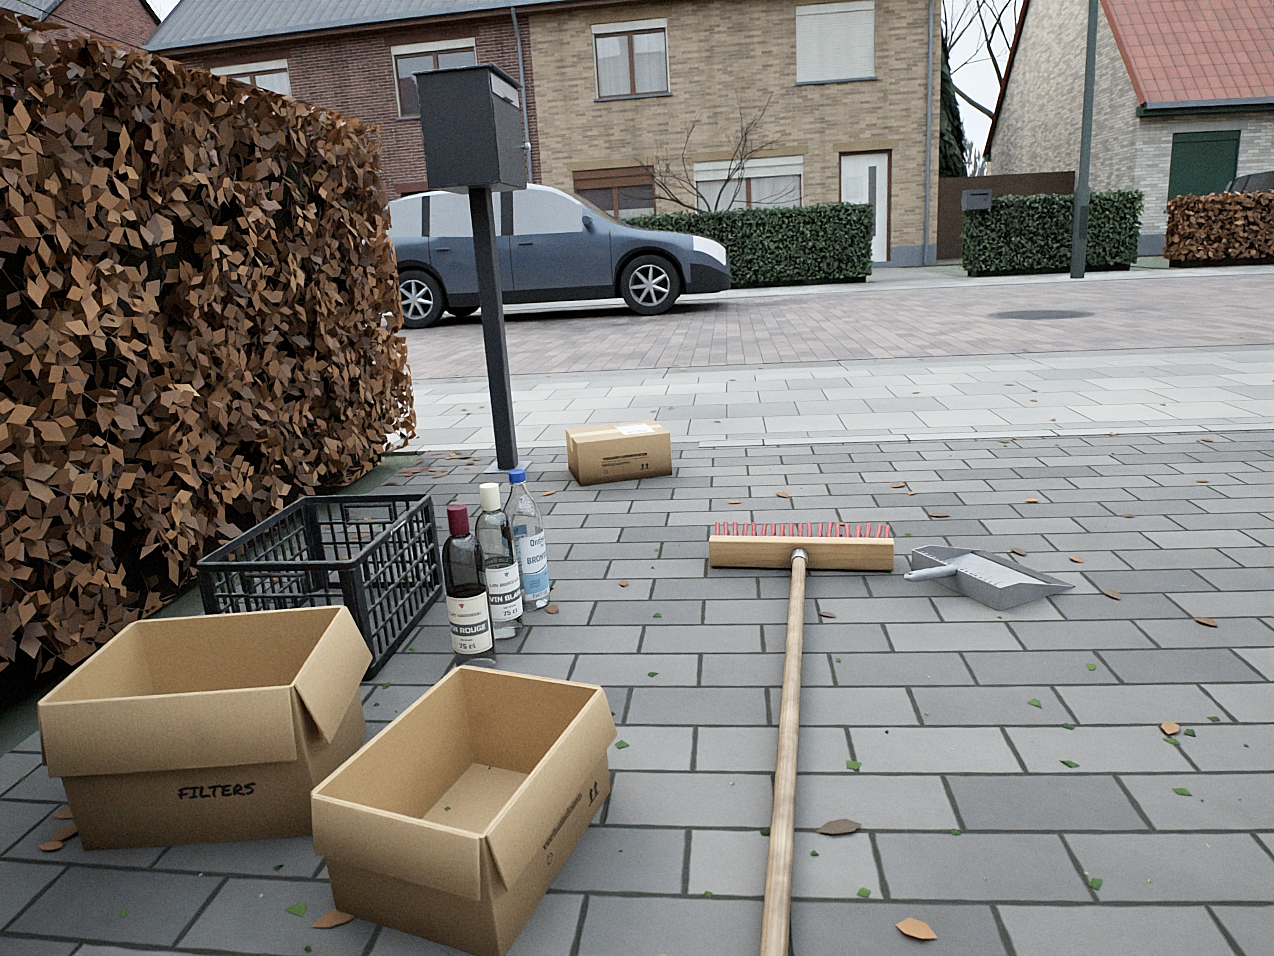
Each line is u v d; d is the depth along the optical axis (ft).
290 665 4.095
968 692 4.247
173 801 3.394
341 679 3.689
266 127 7.100
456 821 3.503
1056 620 4.945
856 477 8.124
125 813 3.397
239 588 6.283
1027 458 8.395
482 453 10.099
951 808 3.398
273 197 7.293
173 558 5.706
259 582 5.283
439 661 4.952
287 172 7.940
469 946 2.824
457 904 2.784
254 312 7.027
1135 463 7.985
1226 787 3.376
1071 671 4.369
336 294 8.485
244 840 3.468
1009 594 5.126
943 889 2.975
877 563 5.799
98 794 3.365
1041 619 4.971
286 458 7.241
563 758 3.129
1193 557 5.703
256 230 6.877
